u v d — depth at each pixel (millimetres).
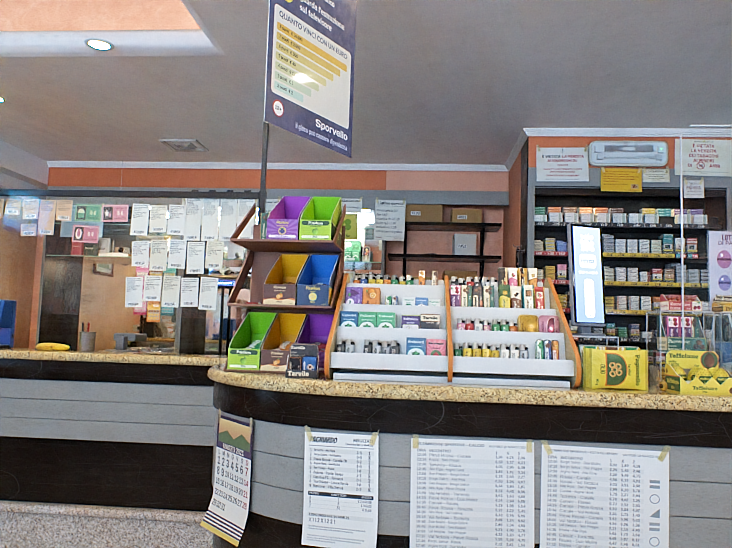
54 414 2963
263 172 3009
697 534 1632
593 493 1661
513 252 4407
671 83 3124
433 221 4786
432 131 3978
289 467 1798
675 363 1804
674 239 3831
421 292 2160
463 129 3921
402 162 4723
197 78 3245
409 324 1993
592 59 2883
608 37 2668
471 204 4728
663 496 1646
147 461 2922
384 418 1715
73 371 2964
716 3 2374
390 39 2747
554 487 1671
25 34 2994
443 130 3952
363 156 4594
